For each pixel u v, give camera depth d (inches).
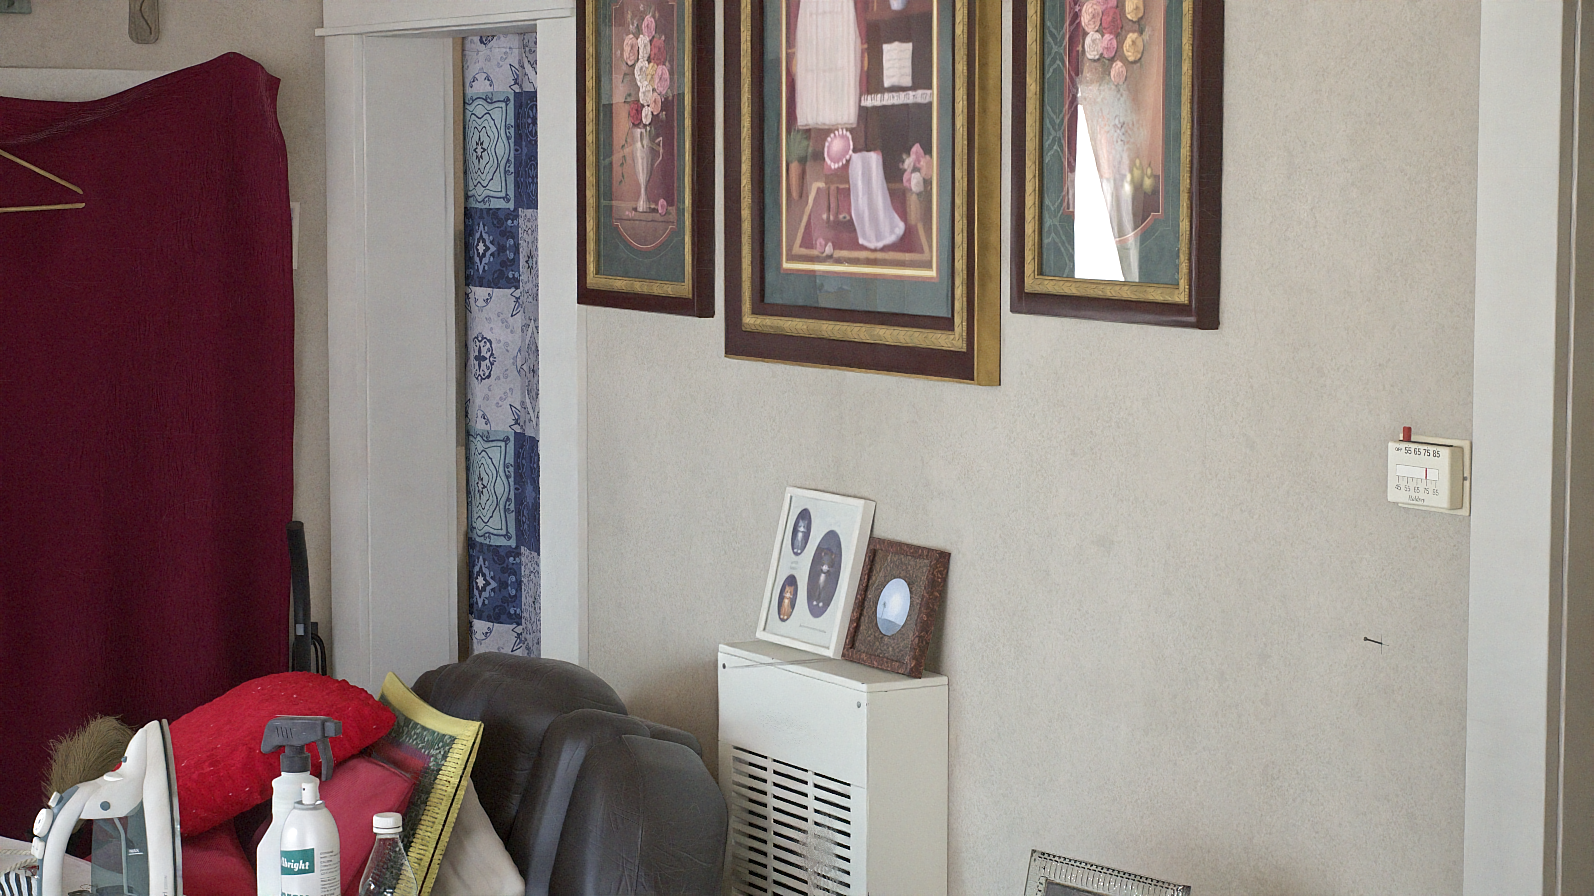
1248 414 147.74
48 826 143.76
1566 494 130.23
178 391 235.23
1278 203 145.18
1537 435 130.39
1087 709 159.85
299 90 239.55
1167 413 153.05
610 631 204.73
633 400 200.53
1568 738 131.17
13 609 230.41
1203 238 148.30
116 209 231.96
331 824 138.55
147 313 233.70
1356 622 141.85
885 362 172.35
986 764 167.94
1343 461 142.11
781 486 185.09
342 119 236.84
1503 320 131.79
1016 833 165.81
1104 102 155.02
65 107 227.59
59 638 232.18
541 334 209.60
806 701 173.49
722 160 189.33
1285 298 145.06
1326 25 141.75
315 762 173.46
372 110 235.48
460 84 246.02
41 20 229.41
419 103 237.29
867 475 176.87
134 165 232.07
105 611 233.17
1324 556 143.53
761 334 184.18
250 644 239.82
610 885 169.49
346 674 241.10
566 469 207.33
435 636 241.38
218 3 235.88
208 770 171.94
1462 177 134.67
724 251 186.69
